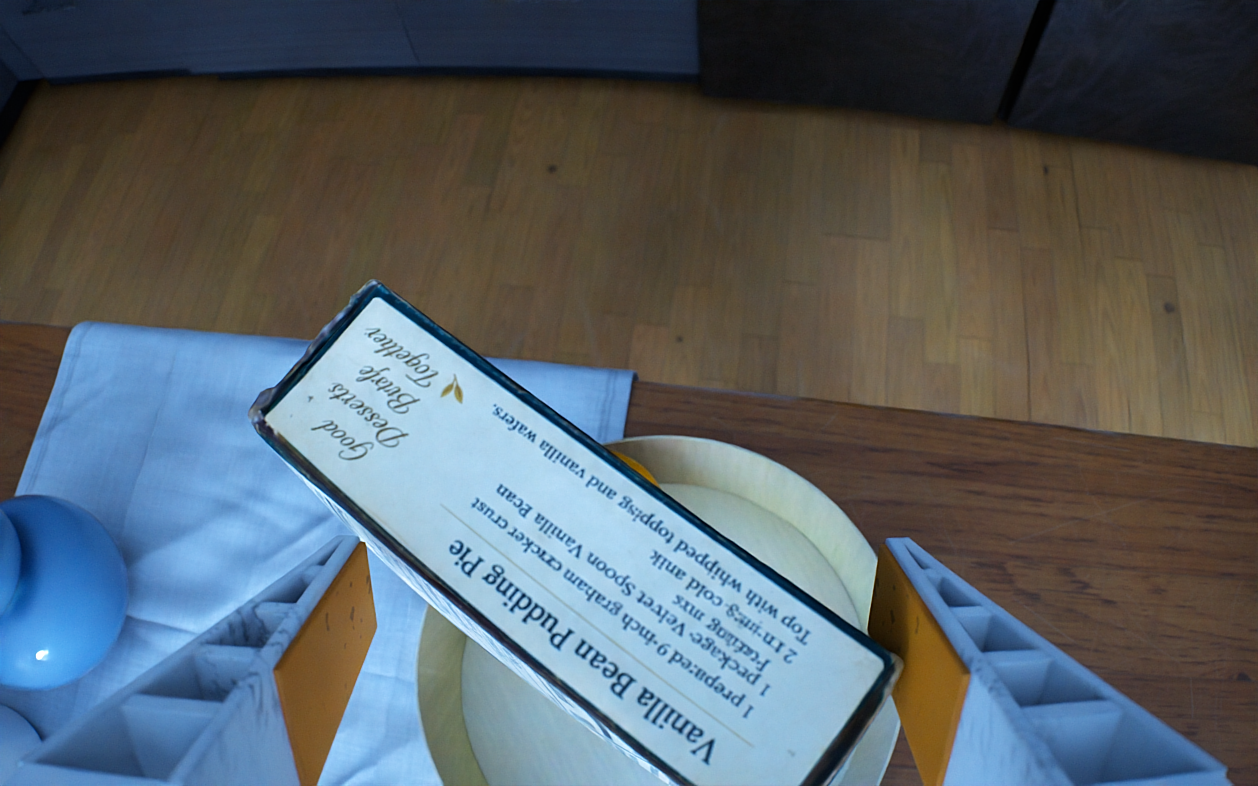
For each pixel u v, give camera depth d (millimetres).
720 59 1591
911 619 117
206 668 99
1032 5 1312
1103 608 332
